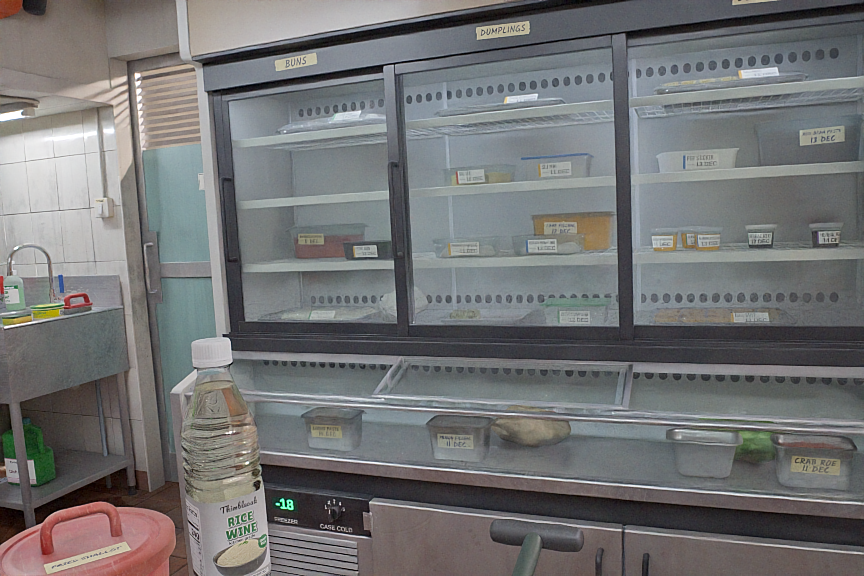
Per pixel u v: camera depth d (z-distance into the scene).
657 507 1.593
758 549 1.481
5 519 2.945
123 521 0.535
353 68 1.944
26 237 3.319
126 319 3.137
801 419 1.463
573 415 1.630
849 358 1.566
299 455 1.915
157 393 3.269
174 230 3.129
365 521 1.841
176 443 2.060
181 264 3.123
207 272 3.074
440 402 2.126
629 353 1.750
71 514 0.489
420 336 1.976
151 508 3.019
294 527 1.948
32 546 0.495
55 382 2.771
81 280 3.173
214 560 0.626
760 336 1.673
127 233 3.099
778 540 1.486
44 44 2.693
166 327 3.214
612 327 1.775
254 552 0.645
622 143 1.711
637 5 1.651
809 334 1.632
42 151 3.212
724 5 1.581
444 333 1.948
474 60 1.824
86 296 3.008
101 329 3.000
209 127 2.167
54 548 0.491
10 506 2.688
